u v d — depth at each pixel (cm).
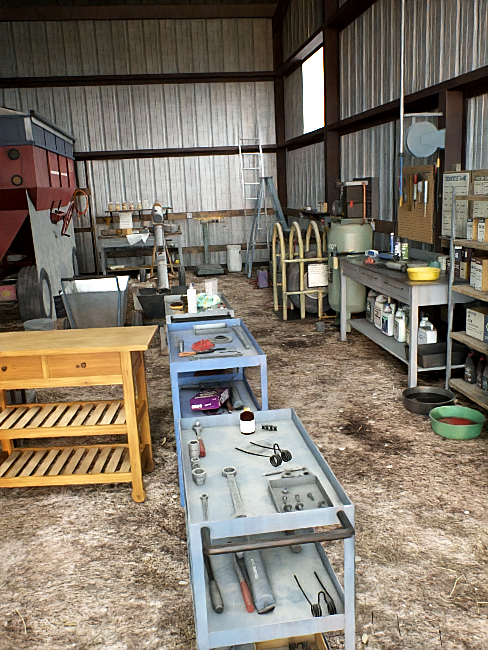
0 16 1100.7
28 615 244.9
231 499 172.9
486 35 481.0
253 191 1245.7
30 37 1124.9
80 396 508.5
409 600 243.3
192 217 1220.2
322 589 182.6
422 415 432.9
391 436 400.0
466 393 435.1
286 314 754.2
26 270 747.9
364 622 232.0
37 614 245.3
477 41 498.6
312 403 467.0
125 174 1202.6
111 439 416.8
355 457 372.1
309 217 1005.2
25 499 339.5
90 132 1176.1
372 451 379.3
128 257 1240.6
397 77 658.3
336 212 675.7
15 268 870.3
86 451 363.7
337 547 281.2
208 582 188.4
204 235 1220.2
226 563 197.6
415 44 611.4
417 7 596.4
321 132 896.3
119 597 253.5
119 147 1192.4
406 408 443.7
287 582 186.7
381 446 385.7
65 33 1131.3
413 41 611.7
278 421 228.4
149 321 787.9
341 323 642.4
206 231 1219.0
